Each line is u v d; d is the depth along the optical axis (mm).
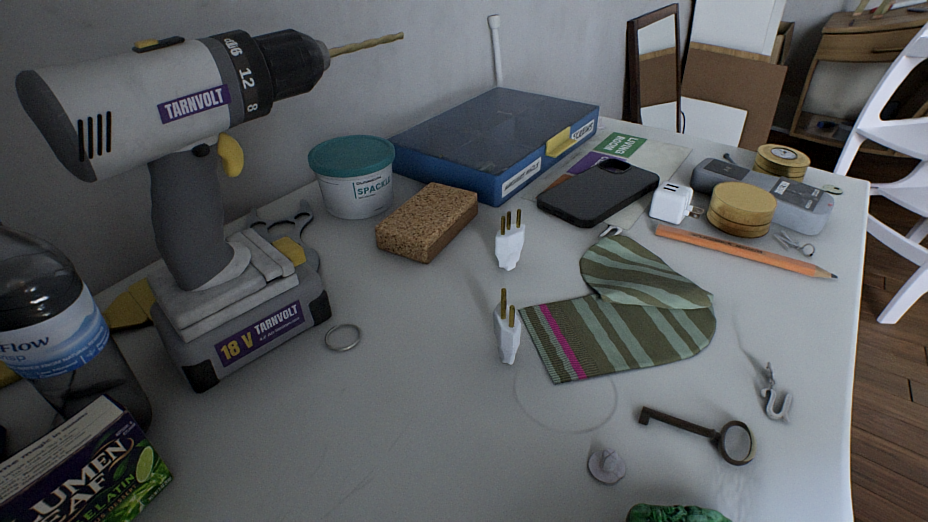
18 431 336
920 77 2181
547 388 356
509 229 451
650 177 589
